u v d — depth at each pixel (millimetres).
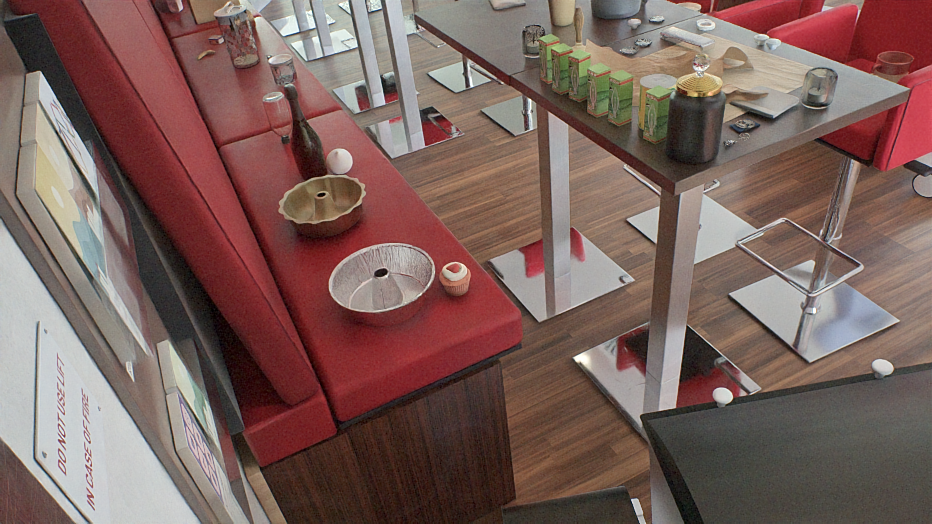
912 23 1943
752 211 2950
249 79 2859
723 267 2689
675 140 1346
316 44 5117
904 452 1178
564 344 2460
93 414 582
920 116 1690
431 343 1528
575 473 2044
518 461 2098
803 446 1215
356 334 1574
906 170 3061
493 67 1856
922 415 1243
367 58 4160
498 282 2767
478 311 1592
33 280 577
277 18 5739
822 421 1265
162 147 1021
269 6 6026
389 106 4166
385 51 4883
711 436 1271
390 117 4047
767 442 1235
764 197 3020
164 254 1195
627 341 2423
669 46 1823
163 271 1122
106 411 636
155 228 1217
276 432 1426
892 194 2936
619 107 1483
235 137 2453
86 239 678
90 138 965
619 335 2450
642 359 2350
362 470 1614
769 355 2316
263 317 1262
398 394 1535
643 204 3079
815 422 1265
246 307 1232
